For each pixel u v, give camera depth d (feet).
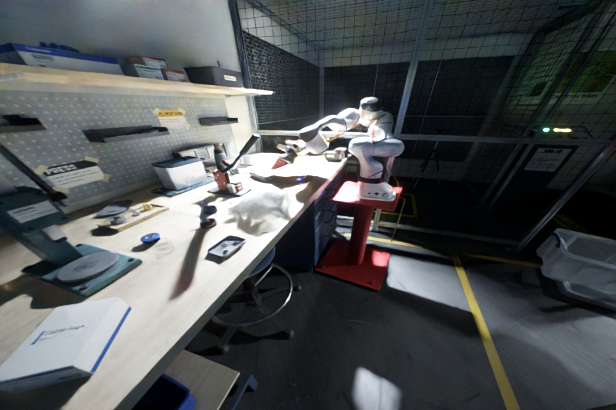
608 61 6.464
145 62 2.425
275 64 5.809
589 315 3.818
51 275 1.513
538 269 4.888
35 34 2.055
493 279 4.621
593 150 7.840
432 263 5.102
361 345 3.373
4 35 1.900
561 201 4.362
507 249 5.545
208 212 2.451
